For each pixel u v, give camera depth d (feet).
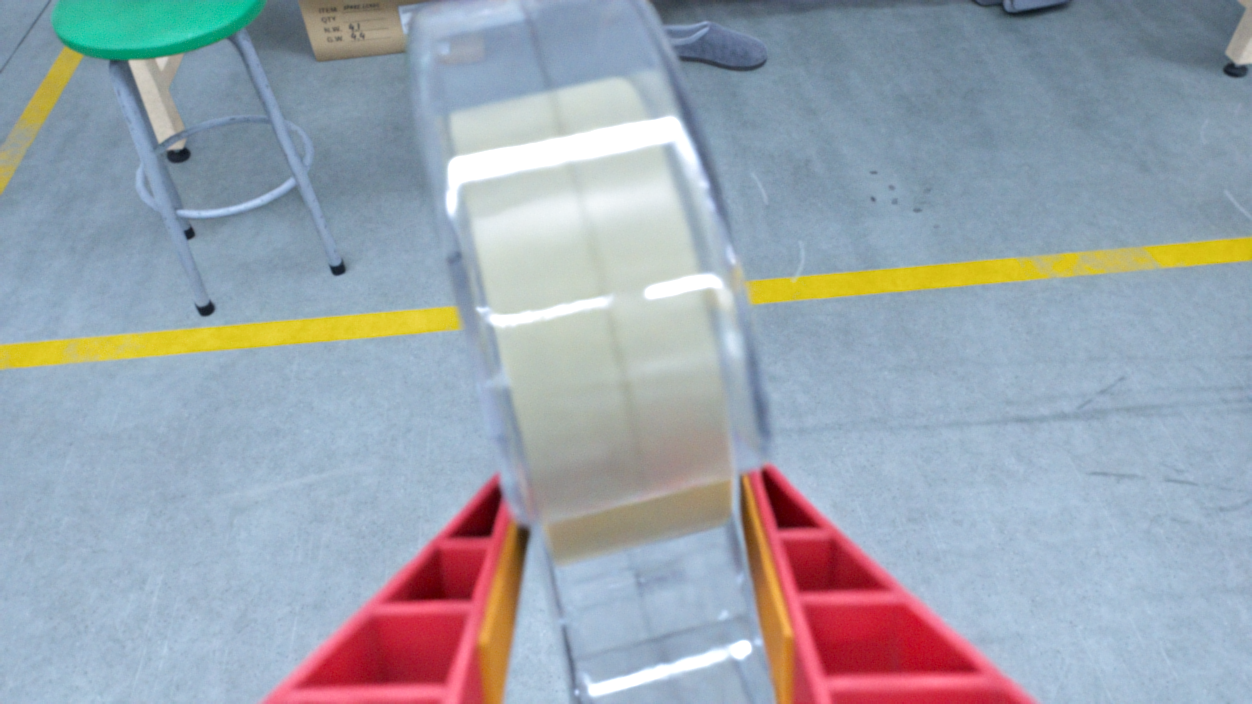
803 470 4.511
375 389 4.963
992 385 4.847
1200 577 4.062
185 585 4.187
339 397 4.931
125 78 4.478
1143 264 5.446
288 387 4.992
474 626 0.357
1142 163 6.118
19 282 5.651
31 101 7.080
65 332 5.339
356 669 0.363
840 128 6.516
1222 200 5.828
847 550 0.404
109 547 4.339
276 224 5.967
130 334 5.309
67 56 7.541
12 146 6.666
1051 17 7.488
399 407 4.870
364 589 4.142
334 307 5.414
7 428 4.858
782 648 0.356
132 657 3.960
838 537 0.413
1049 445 4.571
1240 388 4.783
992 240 5.640
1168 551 4.153
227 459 4.670
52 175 6.410
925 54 7.165
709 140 6.468
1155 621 3.928
